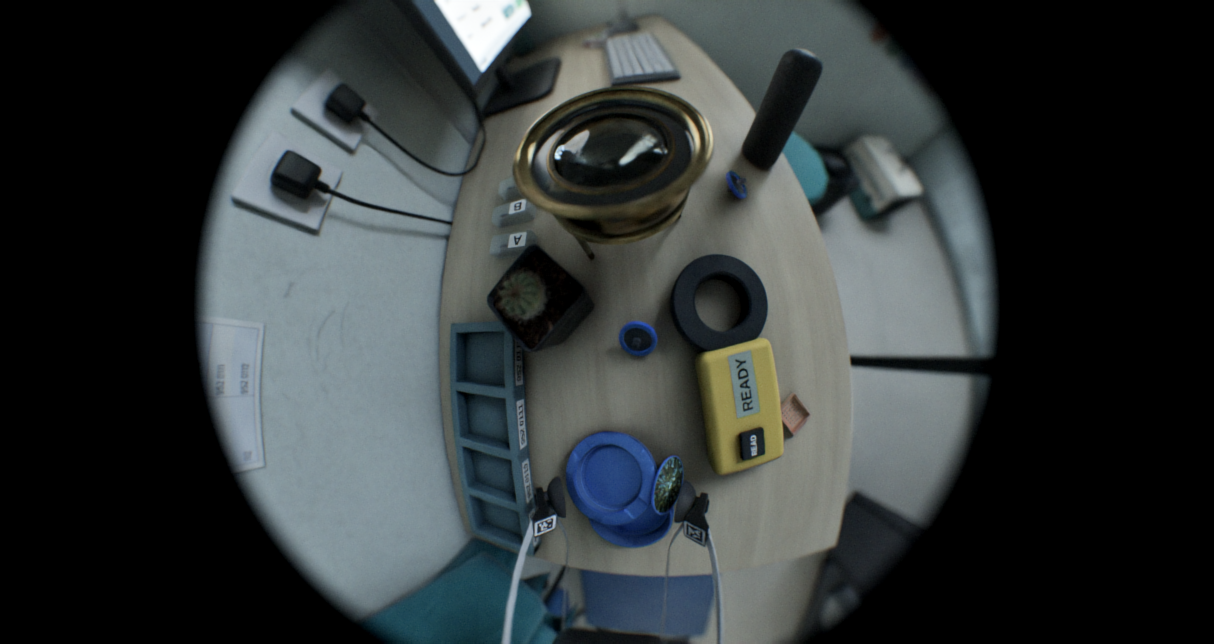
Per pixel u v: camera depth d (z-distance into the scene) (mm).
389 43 134
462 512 210
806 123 660
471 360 239
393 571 102
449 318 267
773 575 488
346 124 123
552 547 177
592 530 174
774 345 174
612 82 280
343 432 127
